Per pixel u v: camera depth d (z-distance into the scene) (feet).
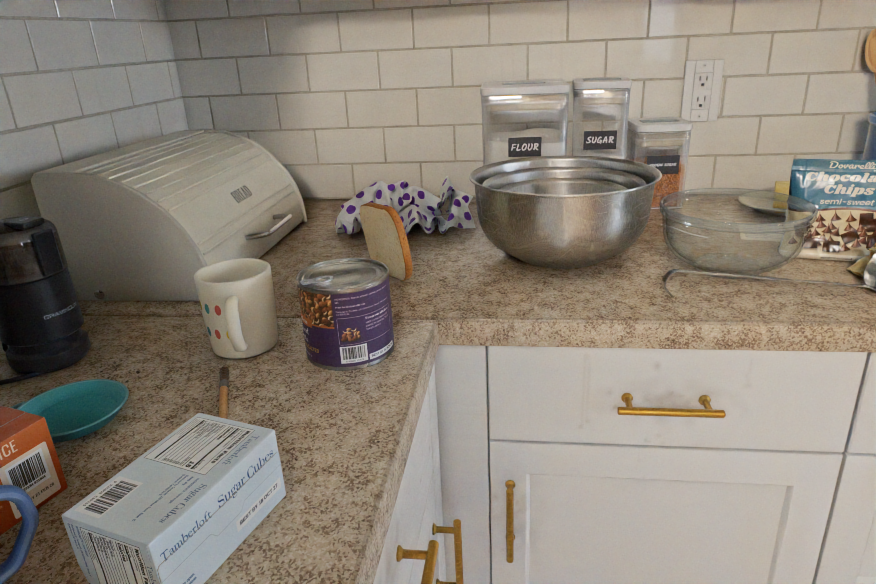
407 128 4.400
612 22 3.981
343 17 4.172
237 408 2.055
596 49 4.053
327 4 4.153
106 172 2.861
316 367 2.288
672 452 2.773
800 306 2.579
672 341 2.542
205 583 1.393
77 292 2.987
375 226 3.028
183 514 1.310
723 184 4.277
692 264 3.081
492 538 3.090
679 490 2.876
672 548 3.008
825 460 2.692
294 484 1.690
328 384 2.171
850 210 2.920
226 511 1.431
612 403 2.716
